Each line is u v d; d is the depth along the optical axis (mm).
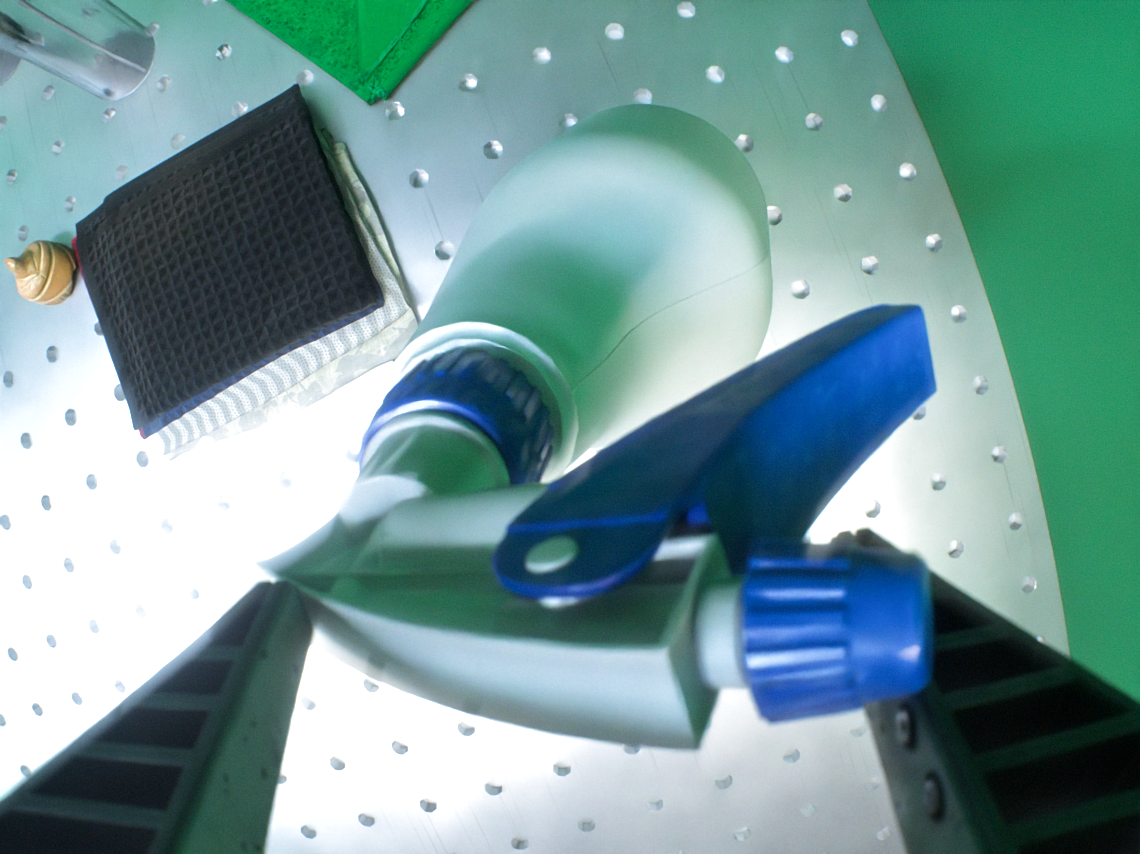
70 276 495
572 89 486
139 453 517
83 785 68
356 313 475
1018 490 497
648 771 519
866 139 482
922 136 481
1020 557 500
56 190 500
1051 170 357
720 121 485
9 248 505
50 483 517
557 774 522
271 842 534
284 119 469
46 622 526
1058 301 399
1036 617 503
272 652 84
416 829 528
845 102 481
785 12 477
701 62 482
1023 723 66
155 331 480
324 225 470
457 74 487
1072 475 443
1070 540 467
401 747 535
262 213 470
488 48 485
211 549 516
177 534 516
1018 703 64
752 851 522
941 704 64
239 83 491
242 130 476
